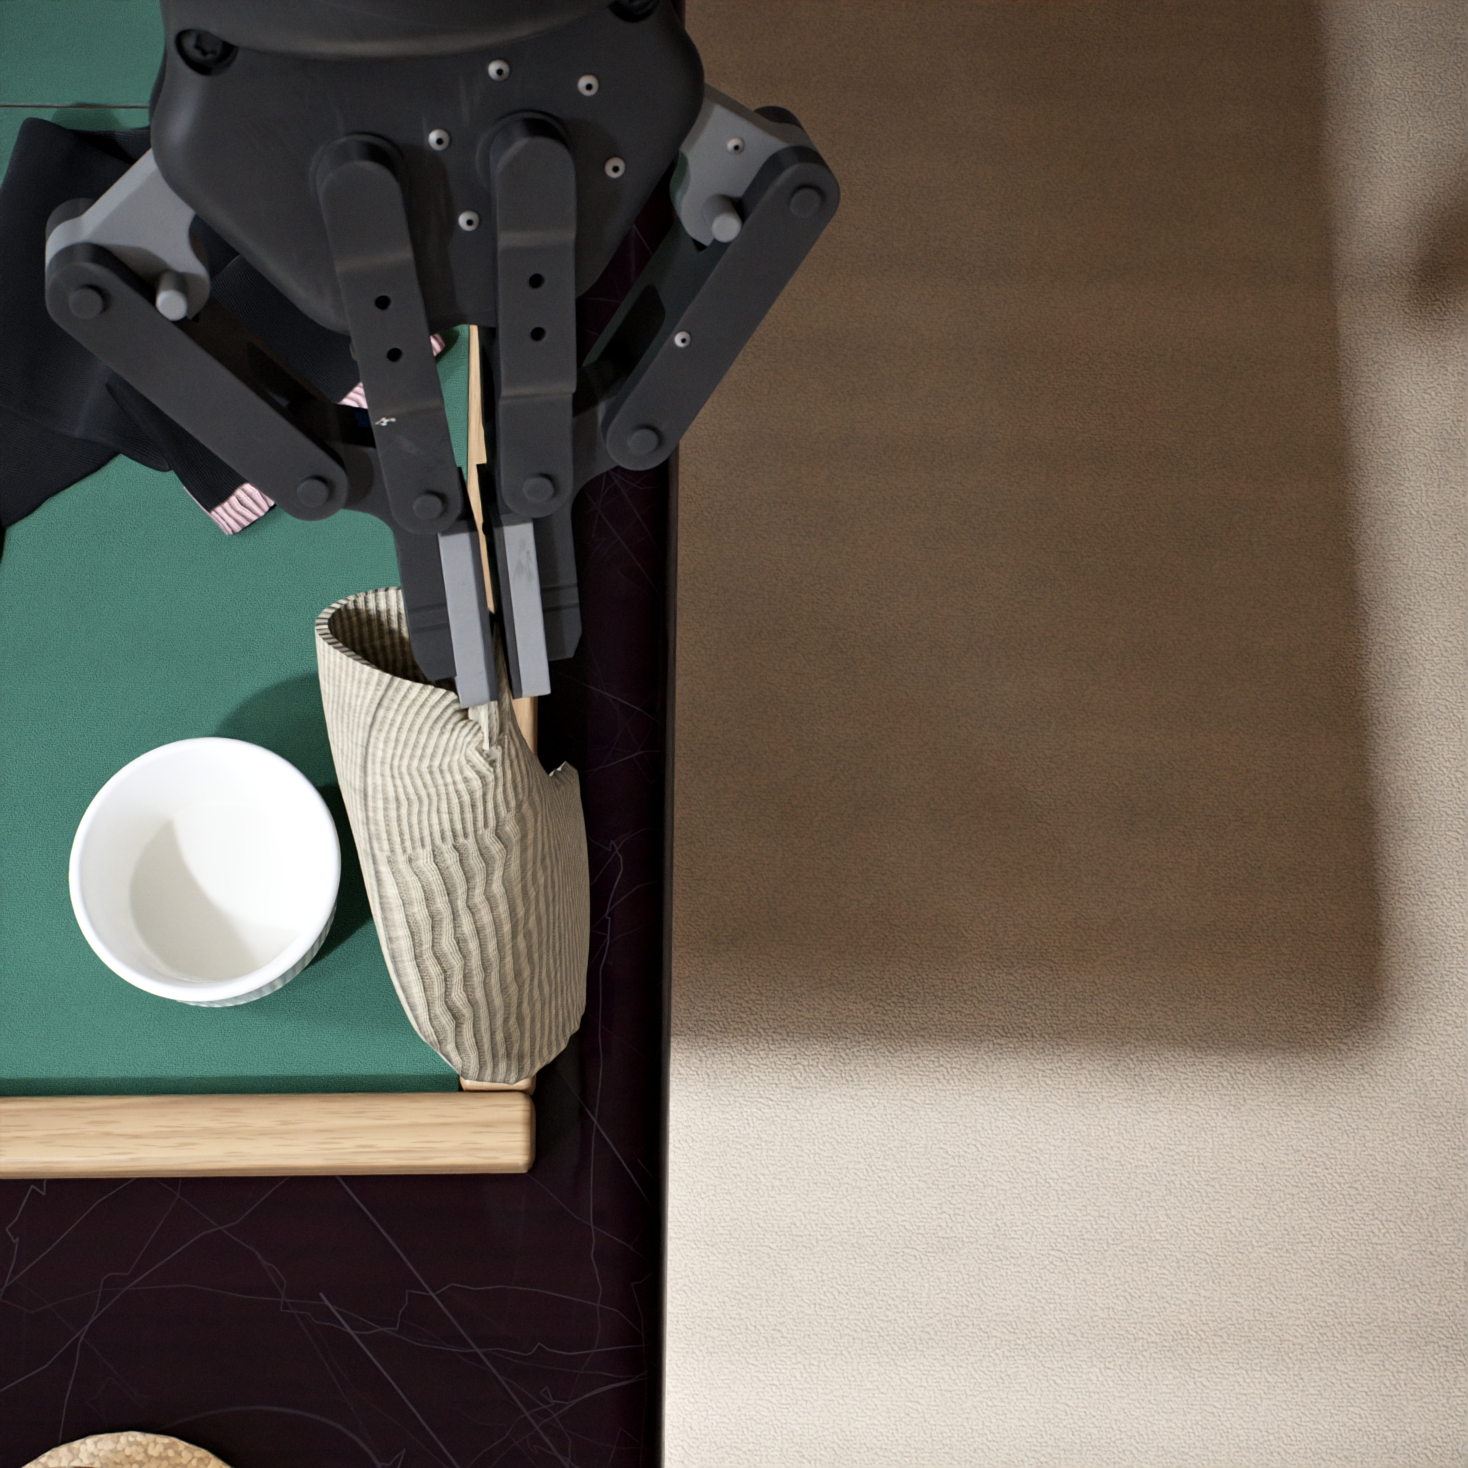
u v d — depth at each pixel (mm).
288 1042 648
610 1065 662
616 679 694
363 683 431
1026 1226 1231
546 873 476
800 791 1293
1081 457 1358
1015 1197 1235
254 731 673
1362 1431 1209
